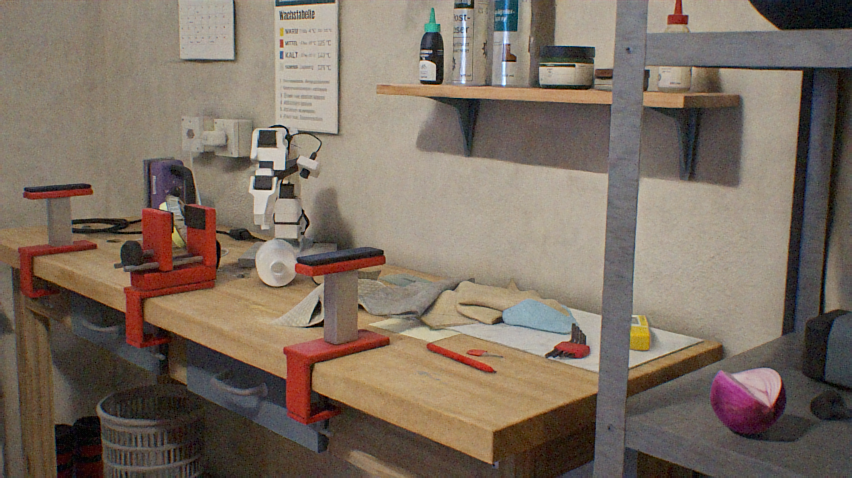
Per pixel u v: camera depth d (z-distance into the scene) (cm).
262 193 157.0
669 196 140.5
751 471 84.9
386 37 182.3
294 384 124.5
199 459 217.3
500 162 164.2
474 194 168.9
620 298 93.0
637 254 145.6
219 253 175.0
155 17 244.5
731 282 134.5
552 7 152.8
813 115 122.6
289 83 203.6
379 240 188.5
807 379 107.4
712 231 136.4
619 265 92.7
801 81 120.0
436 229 177.4
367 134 188.4
